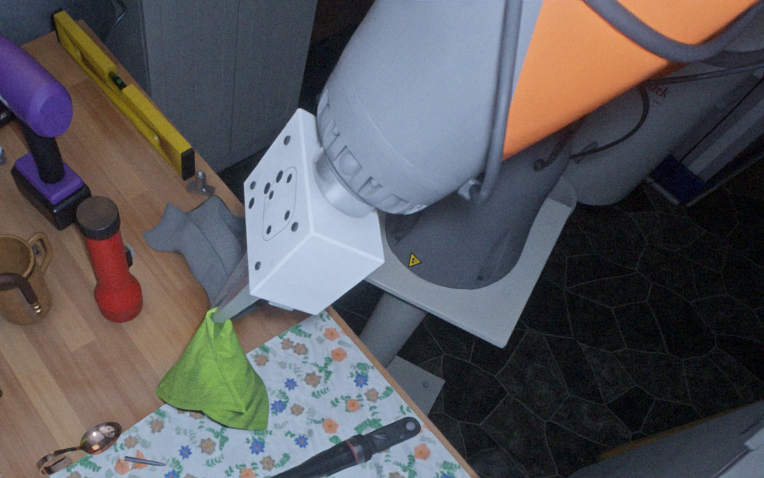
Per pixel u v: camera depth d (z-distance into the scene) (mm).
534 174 681
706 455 962
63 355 721
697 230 1866
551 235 889
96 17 1305
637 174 1717
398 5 226
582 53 198
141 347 725
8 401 699
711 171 1780
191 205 803
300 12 1506
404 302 1024
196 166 827
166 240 772
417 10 217
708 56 196
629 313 1757
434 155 256
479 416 1638
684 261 1824
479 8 199
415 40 224
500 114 198
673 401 1655
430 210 789
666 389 1669
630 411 1644
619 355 1707
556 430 1624
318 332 732
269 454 675
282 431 685
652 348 1715
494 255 814
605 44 194
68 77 888
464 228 768
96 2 1275
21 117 602
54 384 707
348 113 265
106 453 675
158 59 1367
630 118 1572
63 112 602
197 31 1366
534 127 234
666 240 1852
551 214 903
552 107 222
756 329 1738
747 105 1619
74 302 747
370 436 650
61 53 906
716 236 1858
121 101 840
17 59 584
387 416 692
